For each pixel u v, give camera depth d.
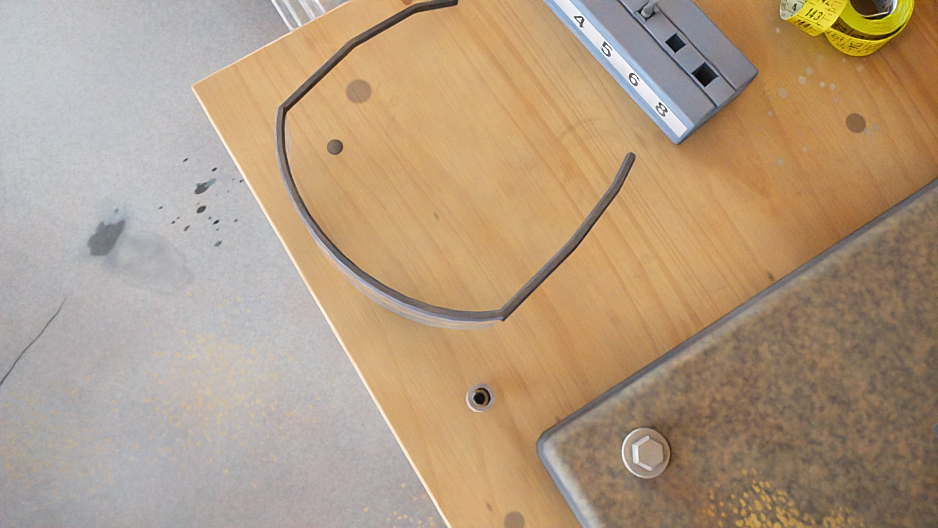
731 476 0.389
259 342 1.318
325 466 1.281
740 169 0.459
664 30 0.440
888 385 0.400
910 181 0.461
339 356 1.318
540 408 0.427
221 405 1.295
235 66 0.461
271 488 1.271
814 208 0.455
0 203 1.352
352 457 1.285
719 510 0.385
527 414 0.426
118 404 1.290
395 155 0.453
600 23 0.440
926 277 0.413
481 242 0.445
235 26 1.433
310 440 1.288
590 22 0.445
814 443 0.393
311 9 0.808
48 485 1.260
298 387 1.305
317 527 1.261
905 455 0.394
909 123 0.468
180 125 1.391
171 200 1.363
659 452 0.381
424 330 0.433
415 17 0.472
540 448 0.399
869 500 0.388
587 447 0.389
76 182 1.364
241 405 1.296
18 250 1.336
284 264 1.346
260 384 1.304
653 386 0.397
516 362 0.431
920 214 0.420
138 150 1.379
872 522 0.386
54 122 1.384
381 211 0.446
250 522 1.259
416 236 0.444
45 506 1.254
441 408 0.425
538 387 0.429
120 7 1.433
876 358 0.403
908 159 0.463
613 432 0.391
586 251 0.446
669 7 0.443
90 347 1.307
